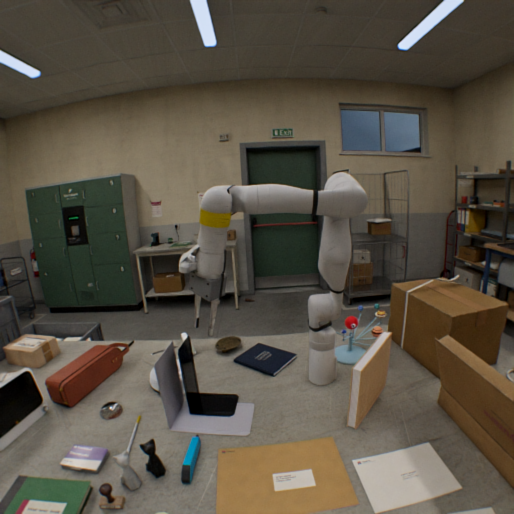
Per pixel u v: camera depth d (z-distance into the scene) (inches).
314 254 179.66
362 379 30.32
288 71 137.85
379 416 33.39
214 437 31.88
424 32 88.04
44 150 148.94
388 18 85.27
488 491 20.98
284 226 174.95
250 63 126.02
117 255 146.64
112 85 131.25
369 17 85.45
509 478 21.15
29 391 32.41
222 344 52.12
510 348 93.77
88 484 23.42
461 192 160.06
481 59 107.80
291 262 180.20
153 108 147.91
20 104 128.90
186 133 152.34
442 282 49.65
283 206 27.29
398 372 41.89
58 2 62.31
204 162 156.64
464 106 144.25
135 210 157.19
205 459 28.61
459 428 29.22
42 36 76.25
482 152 136.96
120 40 90.50
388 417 33.00
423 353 42.47
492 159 130.41
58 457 27.21
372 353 33.07
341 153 157.26
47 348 47.54
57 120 145.37
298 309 149.36
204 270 28.51
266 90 148.66
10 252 152.68
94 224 142.17
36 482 22.73
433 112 153.89
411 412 33.23
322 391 39.49
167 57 110.90
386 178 162.60
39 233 141.46
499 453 22.80
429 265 176.24
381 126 159.86
